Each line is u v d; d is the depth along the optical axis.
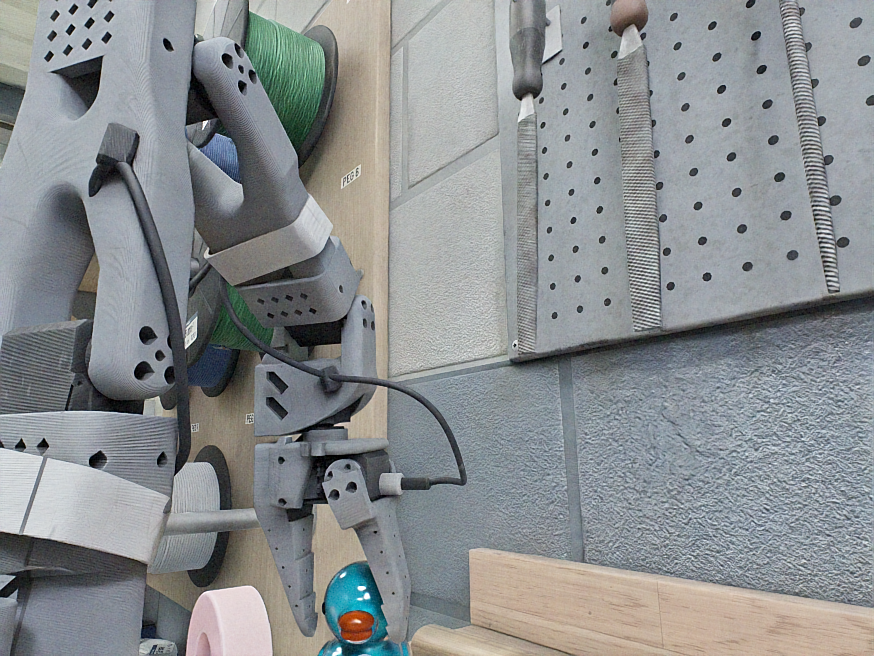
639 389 0.407
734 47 0.371
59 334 0.156
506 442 0.500
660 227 0.395
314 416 0.288
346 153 0.764
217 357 0.897
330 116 0.821
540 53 0.465
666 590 0.350
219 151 0.972
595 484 0.424
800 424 0.325
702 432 0.368
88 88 0.190
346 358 0.291
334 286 0.271
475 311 0.555
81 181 0.166
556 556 0.442
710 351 0.371
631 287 0.345
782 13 0.306
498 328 0.527
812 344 0.326
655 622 0.353
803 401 0.326
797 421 0.327
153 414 1.463
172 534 0.614
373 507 0.272
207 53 0.199
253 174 0.227
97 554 0.152
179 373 0.159
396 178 0.704
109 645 0.152
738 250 0.351
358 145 0.741
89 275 2.195
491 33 0.597
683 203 0.384
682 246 0.380
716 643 0.324
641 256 0.344
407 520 0.592
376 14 0.752
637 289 0.341
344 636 0.268
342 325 0.302
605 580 0.384
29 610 0.147
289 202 0.240
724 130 0.369
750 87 0.359
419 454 0.592
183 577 1.040
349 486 0.272
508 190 0.520
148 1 0.176
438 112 0.653
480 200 0.573
